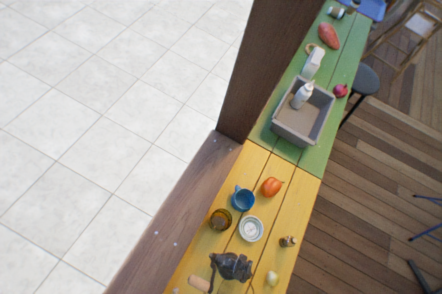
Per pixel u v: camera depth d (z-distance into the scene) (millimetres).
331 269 1838
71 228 1618
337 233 1974
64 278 1495
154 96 2204
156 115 2122
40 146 1811
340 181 2199
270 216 942
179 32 2628
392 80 2926
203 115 2221
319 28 1470
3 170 1691
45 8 2403
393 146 2521
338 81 1364
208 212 901
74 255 1556
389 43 3056
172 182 1891
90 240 1610
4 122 1838
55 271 1501
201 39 2649
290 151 1093
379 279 1877
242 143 995
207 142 973
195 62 2484
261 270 849
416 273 1918
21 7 2349
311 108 1225
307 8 476
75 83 2102
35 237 1557
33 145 1805
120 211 1725
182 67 2421
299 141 1067
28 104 1938
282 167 1048
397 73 3076
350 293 1789
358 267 1886
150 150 1970
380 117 2665
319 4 460
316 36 1506
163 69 2362
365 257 1932
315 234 1934
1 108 1880
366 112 2656
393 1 3215
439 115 2879
